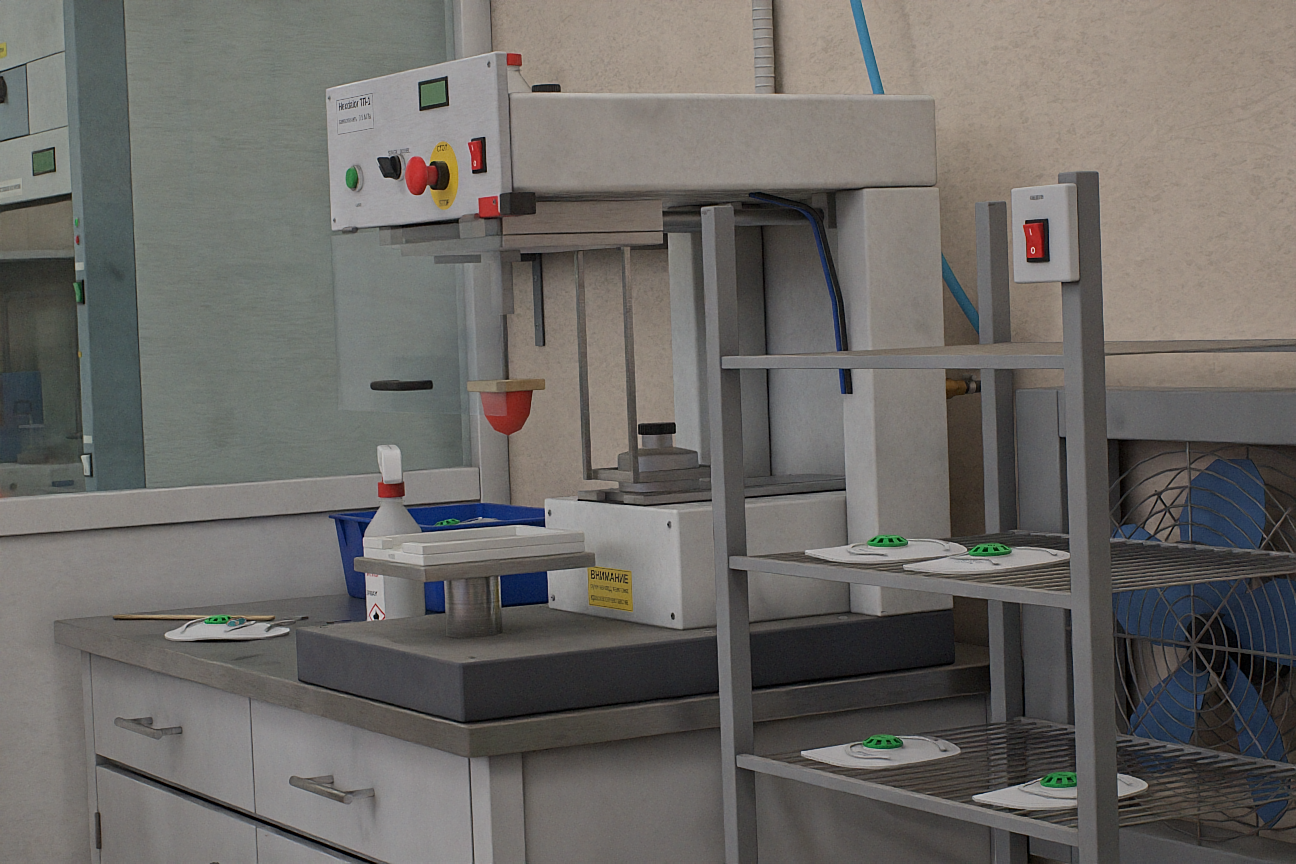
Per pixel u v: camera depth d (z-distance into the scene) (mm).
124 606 3911
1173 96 2845
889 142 2961
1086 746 2285
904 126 2970
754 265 3305
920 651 2993
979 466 3170
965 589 2423
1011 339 3105
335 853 3107
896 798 2533
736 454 2769
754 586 2957
